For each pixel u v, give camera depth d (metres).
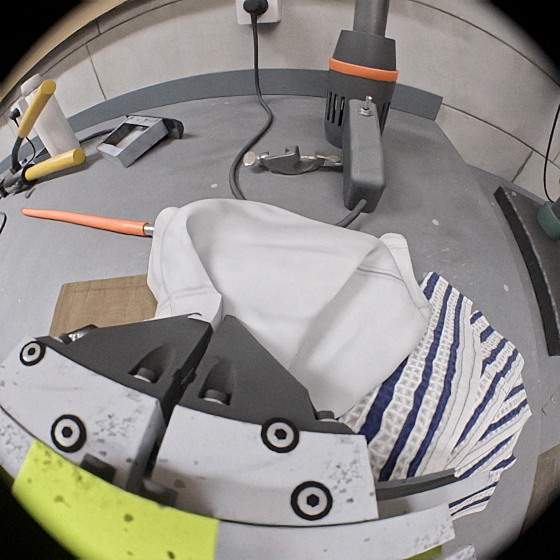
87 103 0.357
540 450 0.134
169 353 0.061
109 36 0.213
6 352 0.133
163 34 0.247
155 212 0.215
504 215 0.334
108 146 0.261
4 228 0.242
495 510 0.073
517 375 0.103
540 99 0.188
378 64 0.158
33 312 0.160
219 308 0.099
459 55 0.215
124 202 0.228
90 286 0.173
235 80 0.351
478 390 0.097
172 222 0.114
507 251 0.191
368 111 0.186
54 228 0.219
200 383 0.051
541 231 0.274
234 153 0.262
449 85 0.280
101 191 0.245
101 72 0.291
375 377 0.094
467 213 0.216
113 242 0.199
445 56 0.230
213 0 0.197
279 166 0.227
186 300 0.102
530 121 0.248
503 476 0.088
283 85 0.356
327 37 0.263
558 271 0.230
